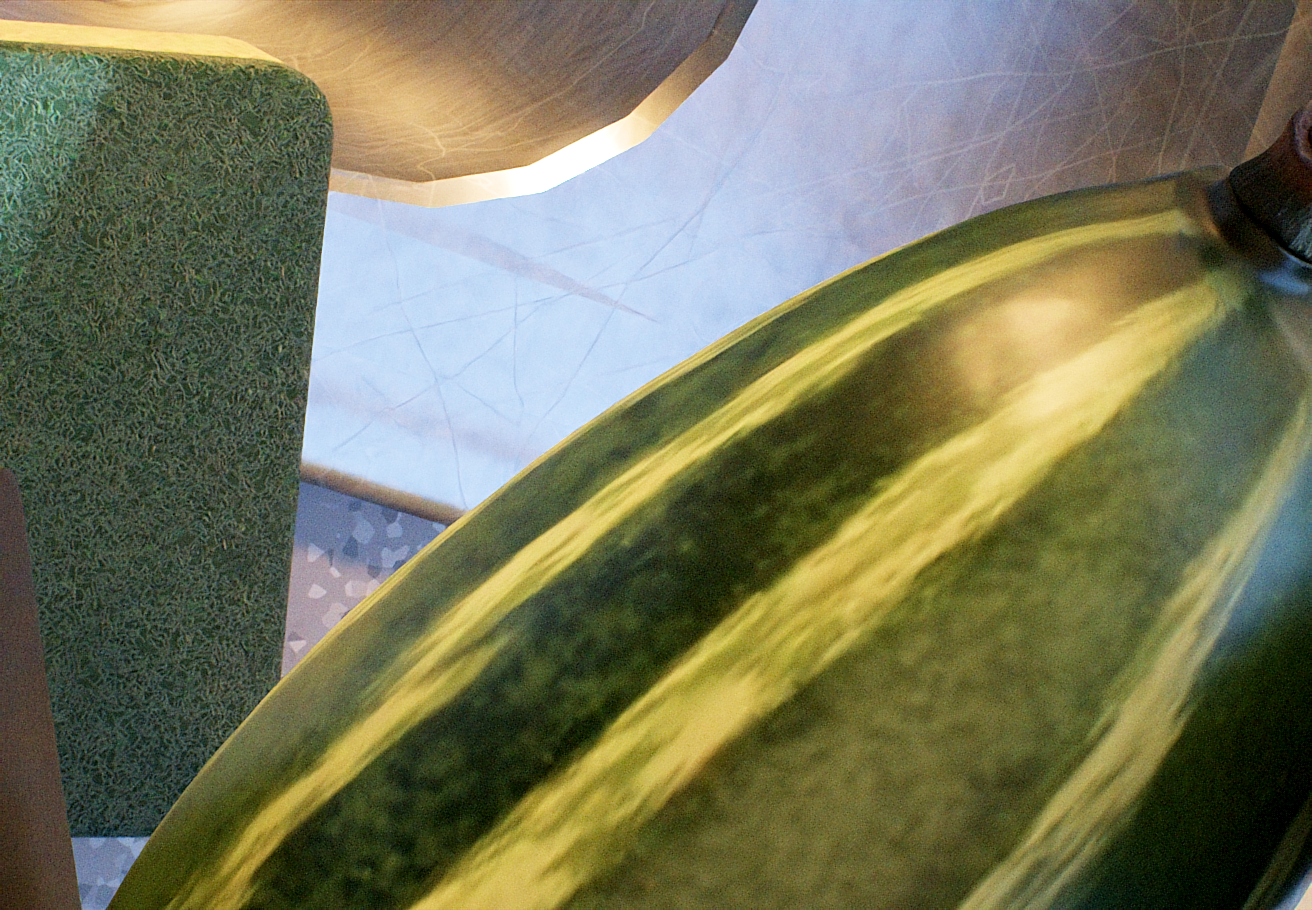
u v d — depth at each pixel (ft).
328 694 0.397
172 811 0.418
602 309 1.321
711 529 0.377
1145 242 0.397
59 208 1.115
